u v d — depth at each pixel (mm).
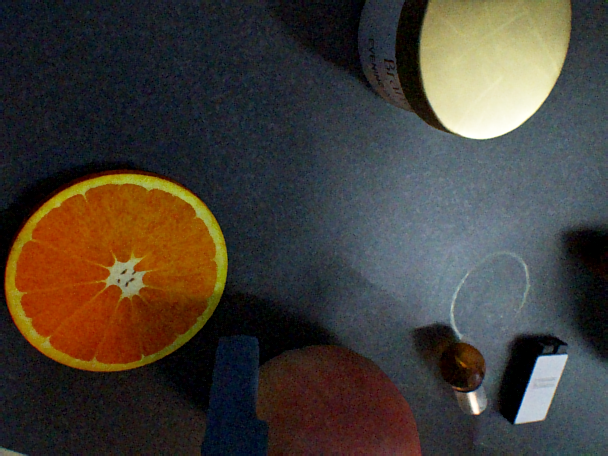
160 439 240
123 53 184
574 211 304
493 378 323
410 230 260
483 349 310
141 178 194
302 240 237
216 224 211
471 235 277
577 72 271
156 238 203
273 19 201
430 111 188
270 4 199
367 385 209
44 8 170
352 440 193
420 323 283
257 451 124
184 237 208
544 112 271
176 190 200
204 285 218
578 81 273
